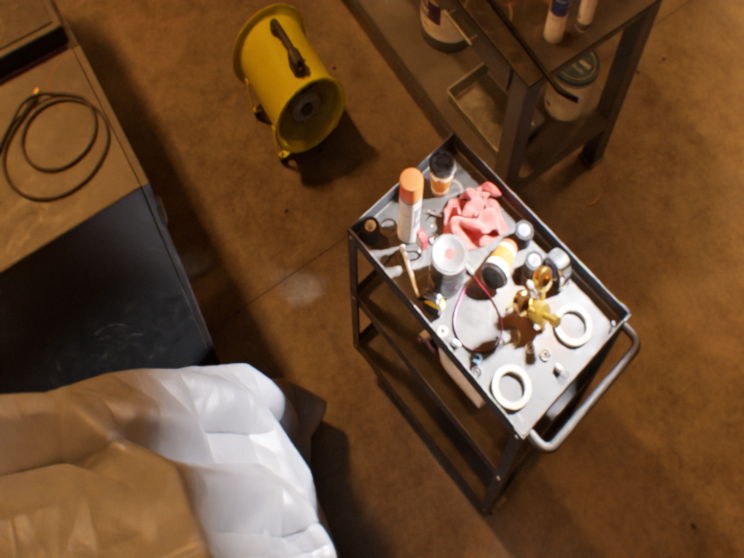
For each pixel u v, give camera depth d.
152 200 1.734
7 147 1.724
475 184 2.241
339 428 2.767
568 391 2.307
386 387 2.835
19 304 1.687
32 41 1.857
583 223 3.144
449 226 2.123
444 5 2.641
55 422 1.393
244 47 3.121
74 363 1.966
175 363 2.287
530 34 2.428
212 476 1.600
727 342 2.914
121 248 1.777
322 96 3.248
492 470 2.188
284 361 2.879
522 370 1.975
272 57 3.027
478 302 2.074
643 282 3.026
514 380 1.977
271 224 3.141
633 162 3.277
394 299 2.441
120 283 1.862
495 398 1.952
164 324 2.106
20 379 1.870
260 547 1.701
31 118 1.752
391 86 3.458
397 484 2.679
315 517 1.949
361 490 2.670
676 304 2.984
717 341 2.916
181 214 3.162
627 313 2.008
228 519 1.625
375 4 3.290
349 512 2.637
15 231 1.628
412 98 3.428
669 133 3.344
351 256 2.216
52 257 1.653
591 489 2.672
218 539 1.565
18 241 1.617
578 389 2.257
